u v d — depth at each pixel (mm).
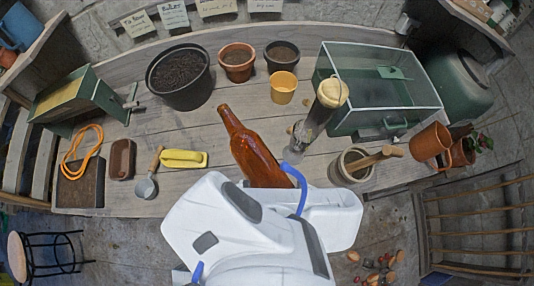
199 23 515
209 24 527
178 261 1206
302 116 610
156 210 522
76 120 650
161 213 519
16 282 842
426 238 1095
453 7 215
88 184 510
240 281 77
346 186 532
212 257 101
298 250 96
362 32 560
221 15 500
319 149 572
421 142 497
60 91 415
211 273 96
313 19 541
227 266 90
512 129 465
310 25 543
